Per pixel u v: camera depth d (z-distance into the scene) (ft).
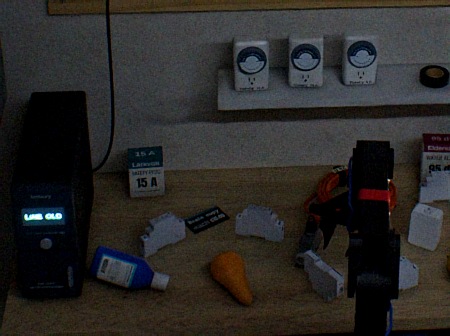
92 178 9.020
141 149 9.097
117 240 8.708
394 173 9.413
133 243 8.683
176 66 9.000
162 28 8.847
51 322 8.009
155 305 8.156
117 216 8.933
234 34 8.911
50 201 7.803
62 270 8.063
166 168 9.409
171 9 8.714
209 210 8.990
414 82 8.907
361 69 8.801
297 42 8.644
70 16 8.750
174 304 8.167
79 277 8.116
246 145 9.363
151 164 9.007
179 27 8.853
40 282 8.096
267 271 8.454
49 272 8.063
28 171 7.895
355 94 8.764
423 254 8.625
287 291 8.287
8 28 8.760
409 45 9.056
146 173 9.037
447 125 9.407
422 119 9.365
